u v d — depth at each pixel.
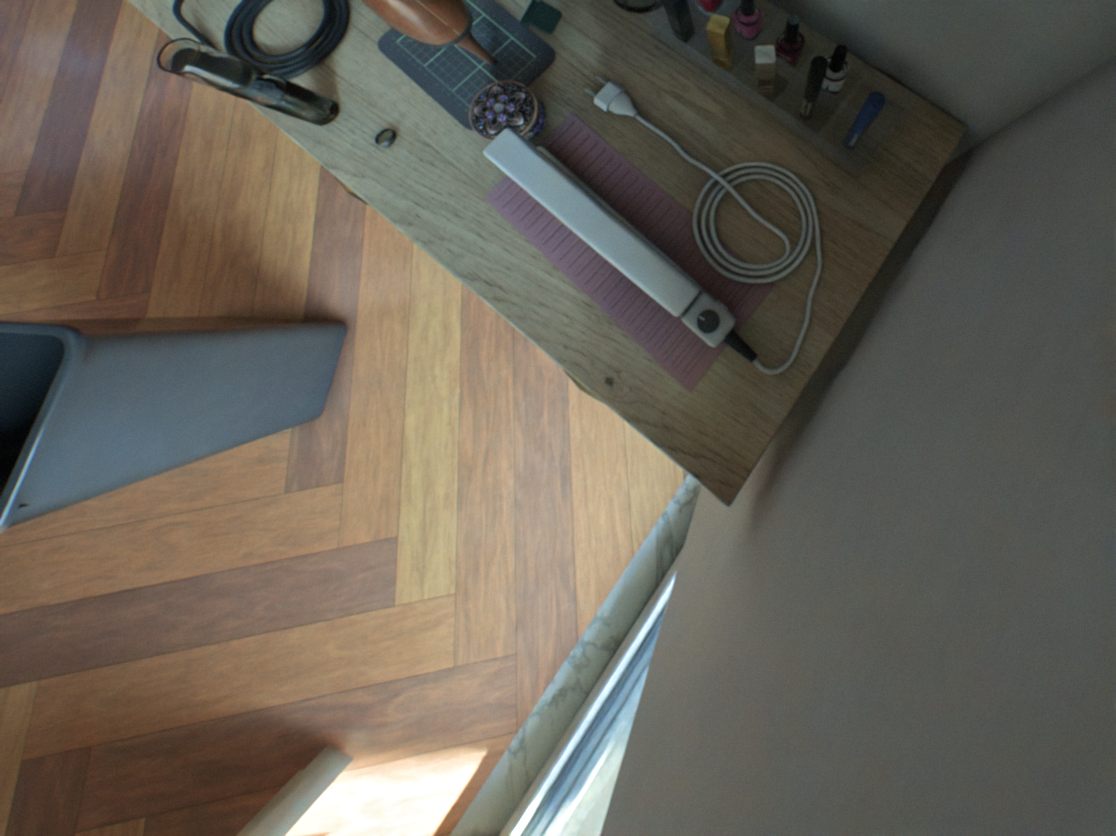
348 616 0.979
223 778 0.904
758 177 0.483
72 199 1.218
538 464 1.065
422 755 0.919
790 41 0.480
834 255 0.466
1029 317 0.219
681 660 0.351
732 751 0.216
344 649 0.963
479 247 0.462
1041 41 0.356
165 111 1.292
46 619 0.968
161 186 1.232
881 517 0.226
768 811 0.171
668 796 0.242
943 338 0.290
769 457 0.494
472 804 0.899
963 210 0.421
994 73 0.418
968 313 0.280
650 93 0.513
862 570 0.213
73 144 1.260
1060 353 0.184
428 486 1.048
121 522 1.019
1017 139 0.408
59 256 1.177
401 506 1.037
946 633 0.149
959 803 0.114
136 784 0.899
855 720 0.161
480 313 1.156
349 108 0.501
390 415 1.088
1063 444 0.154
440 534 1.023
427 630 0.975
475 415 1.091
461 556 1.012
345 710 0.936
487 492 1.047
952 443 0.211
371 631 0.973
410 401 1.097
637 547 1.023
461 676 0.954
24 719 0.923
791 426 0.492
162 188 1.230
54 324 0.674
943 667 0.142
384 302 1.159
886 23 0.454
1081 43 0.335
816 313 0.450
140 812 0.888
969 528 0.169
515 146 0.404
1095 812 0.091
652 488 1.055
